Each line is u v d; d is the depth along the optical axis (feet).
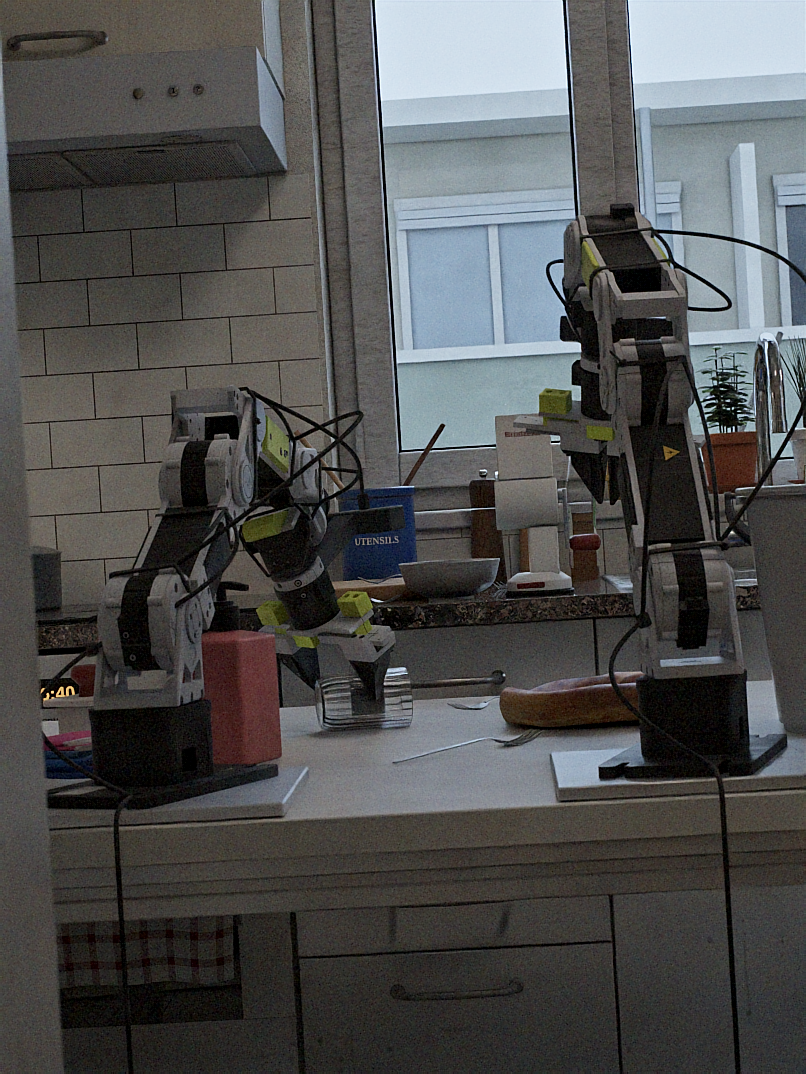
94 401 11.753
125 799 5.909
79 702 7.939
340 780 6.690
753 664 9.784
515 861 5.923
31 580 2.918
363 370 12.150
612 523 11.673
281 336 11.716
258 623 9.721
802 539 7.013
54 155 10.643
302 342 11.712
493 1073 9.848
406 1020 9.857
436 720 8.349
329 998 9.867
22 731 2.806
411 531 11.371
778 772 5.957
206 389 7.034
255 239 11.712
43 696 6.130
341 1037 9.868
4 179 2.898
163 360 11.738
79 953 9.528
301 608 7.924
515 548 11.692
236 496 6.941
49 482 11.767
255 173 11.573
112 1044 9.763
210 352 11.729
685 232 7.081
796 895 9.793
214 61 10.281
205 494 6.889
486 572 9.916
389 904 5.938
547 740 7.442
